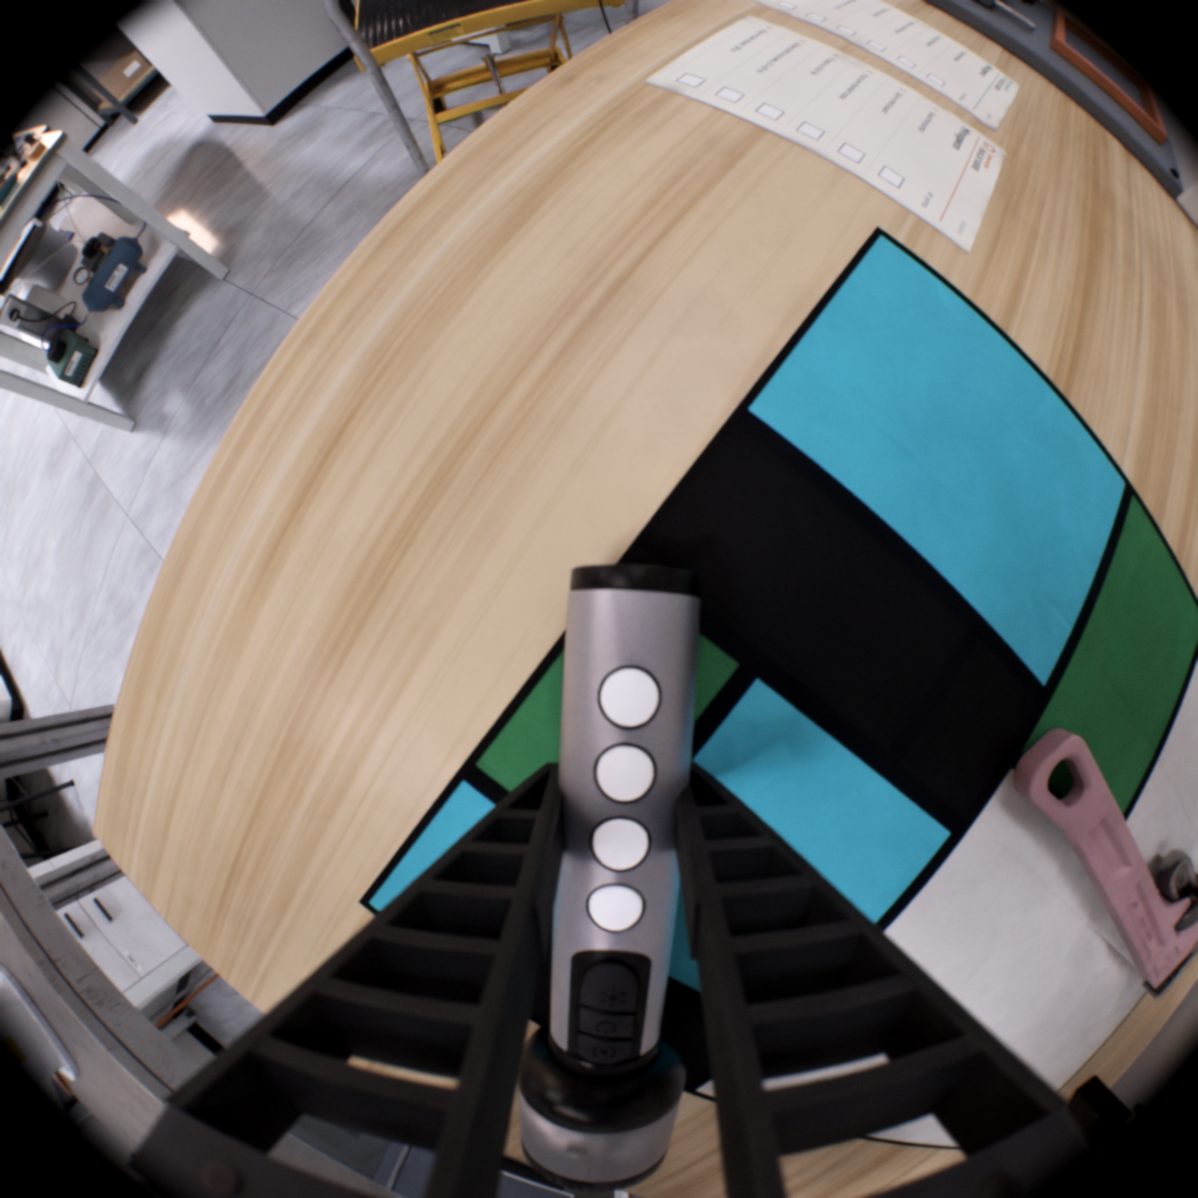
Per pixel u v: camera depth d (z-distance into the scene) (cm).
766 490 14.1
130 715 15.3
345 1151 95.2
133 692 15.3
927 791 13.6
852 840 13.7
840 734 13.8
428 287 14.8
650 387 14.4
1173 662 12.9
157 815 15.2
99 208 98.0
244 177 113.7
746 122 14.4
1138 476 13.3
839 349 14.0
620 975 10.2
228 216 113.3
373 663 14.7
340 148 111.4
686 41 14.6
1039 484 13.5
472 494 14.6
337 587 14.8
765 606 14.0
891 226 14.0
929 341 13.8
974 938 13.3
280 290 110.6
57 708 114.3
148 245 89.4
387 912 7.0
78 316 90.9
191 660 15.1
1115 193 13.1
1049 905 13.1
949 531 13.7
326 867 14.7
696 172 14.4
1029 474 13.6
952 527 13.7
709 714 14.0
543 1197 86.6
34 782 115.8
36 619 115.7
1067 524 13.4
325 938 14.7
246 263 111.9
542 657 14.4
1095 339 13.4
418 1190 72.2
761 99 14.2
